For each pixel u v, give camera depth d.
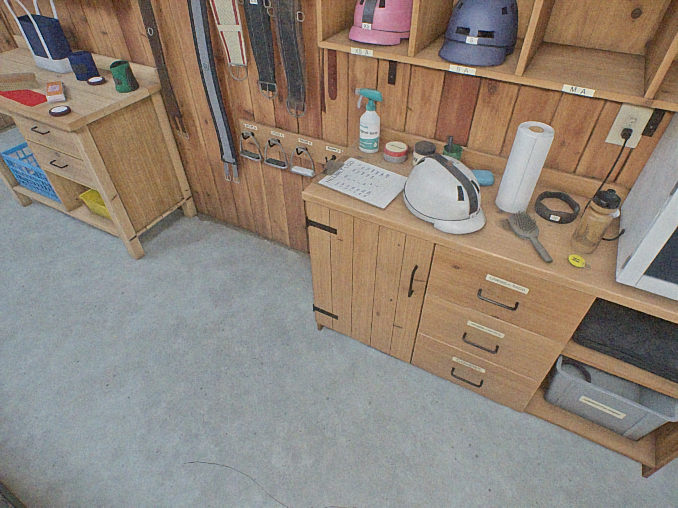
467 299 1.435
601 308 1.451
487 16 1.055
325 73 1.685
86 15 2.139
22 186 2.727
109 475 1.595
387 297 1.638
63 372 1.915
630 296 1.133
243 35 1.760
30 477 1.588
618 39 1.165
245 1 1.586
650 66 1.012
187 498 1.538
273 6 1.528
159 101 2.227
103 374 1.908
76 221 2.719
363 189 1.489
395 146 1.633
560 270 1.205
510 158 1.311
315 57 1.662
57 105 1.959
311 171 1.989
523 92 1.376
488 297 1.383
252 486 1.568
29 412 1.776
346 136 1.827
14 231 2.643
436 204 1.300
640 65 1.106
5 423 1.741
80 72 2.139
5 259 2.457
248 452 1.659
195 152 2.405
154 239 2.592
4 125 3.632
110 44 2.187
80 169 2.109
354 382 1.884
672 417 1.417
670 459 1.468
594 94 0.994
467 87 1.452
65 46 2.205
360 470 1.611
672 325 1.401
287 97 1.850
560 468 1.619
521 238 1.307
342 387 1.866
